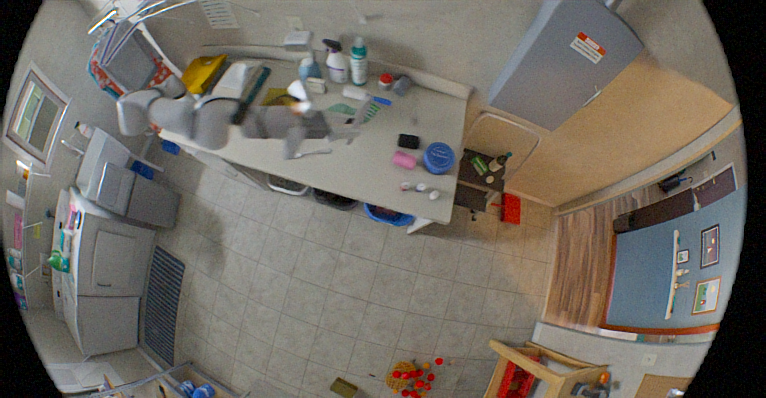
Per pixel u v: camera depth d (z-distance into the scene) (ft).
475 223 5.644
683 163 1.358
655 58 0.923
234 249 5.302
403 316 4.933
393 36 2.628
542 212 5.747
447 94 3.276
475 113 3.533
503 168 4.499
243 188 5.815
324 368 4.467
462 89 3.069
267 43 3.195
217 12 2.552
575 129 2.825
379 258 5.357
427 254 5.398
